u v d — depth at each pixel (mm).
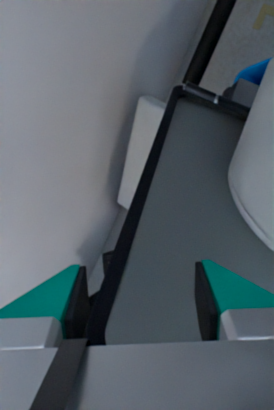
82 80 389
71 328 87
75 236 521
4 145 352
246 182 153
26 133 365
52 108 376
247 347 59
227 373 54
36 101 356
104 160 487
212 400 50
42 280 510
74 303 92
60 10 329
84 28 358
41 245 471
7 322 77
